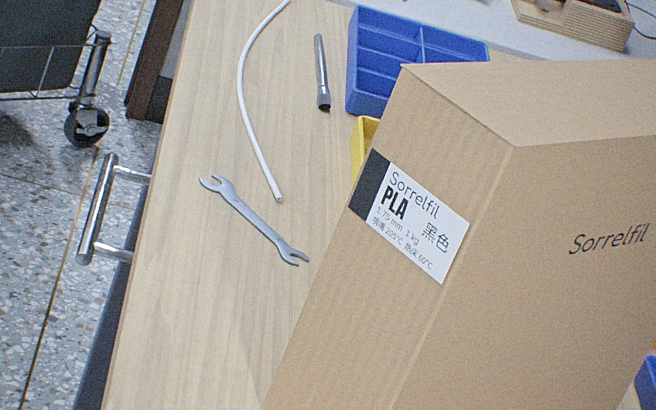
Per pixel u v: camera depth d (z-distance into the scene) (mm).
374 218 678
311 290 715
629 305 774
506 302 689
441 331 669
